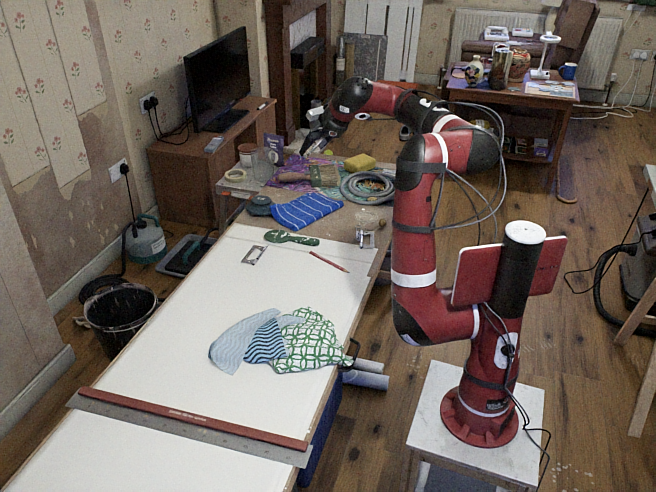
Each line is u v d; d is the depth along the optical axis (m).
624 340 2.453
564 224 3.340
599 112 4.866
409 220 1.211
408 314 1.287
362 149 4.231
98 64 2.662
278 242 1.846
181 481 1.134
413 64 5.334
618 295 2.784
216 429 1.233
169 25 3.160
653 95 4.938
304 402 1.302
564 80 3.669
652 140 4.375
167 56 3.196
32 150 2.369
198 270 1.730
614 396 2.250
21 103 2.271
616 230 3.285
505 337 1.267
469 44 4.485
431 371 1.627
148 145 3.174
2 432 2.072
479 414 1.397
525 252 1.133
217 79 3.214
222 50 3.209
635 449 2.045
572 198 3.604
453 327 1.299
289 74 3.956
